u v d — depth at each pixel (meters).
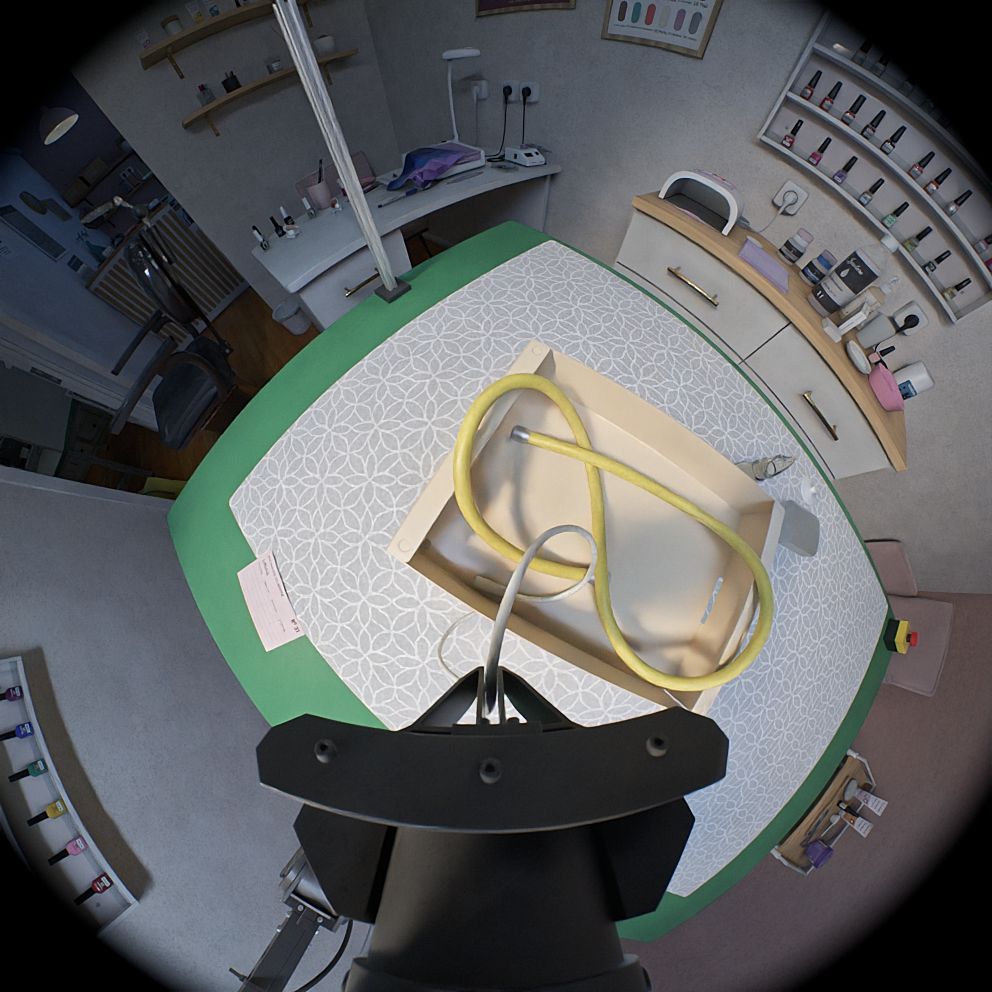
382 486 0.347
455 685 0.090
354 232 0.508
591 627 0.234
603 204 0.664
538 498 0.264
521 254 0.445
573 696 0.277
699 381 0.366
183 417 0.678
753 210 0.337
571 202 0.739
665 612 0.232
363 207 0.258
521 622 0.222
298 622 0.309
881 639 0.218
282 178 0.685
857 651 0.226
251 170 0.551
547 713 0.078
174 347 0.485
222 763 0.349
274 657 0.300
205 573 0.331
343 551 0.330
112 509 0.498
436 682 0.289
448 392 0.373
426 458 0.352
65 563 0.261
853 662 0.222
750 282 0.339
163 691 0.357
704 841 0.175
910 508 0.321
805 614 0.267
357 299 0.668
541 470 0.270
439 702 0.081
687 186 0.365
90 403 0.732
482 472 0.272
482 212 1.006
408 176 0.514
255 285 1.063
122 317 0.835
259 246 0.560
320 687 0.291
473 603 0.198
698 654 0.203
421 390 0.376
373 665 0.295
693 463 0.241
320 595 0.317
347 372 0.392
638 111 0.301
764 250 0.345
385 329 0.413
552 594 0.243
